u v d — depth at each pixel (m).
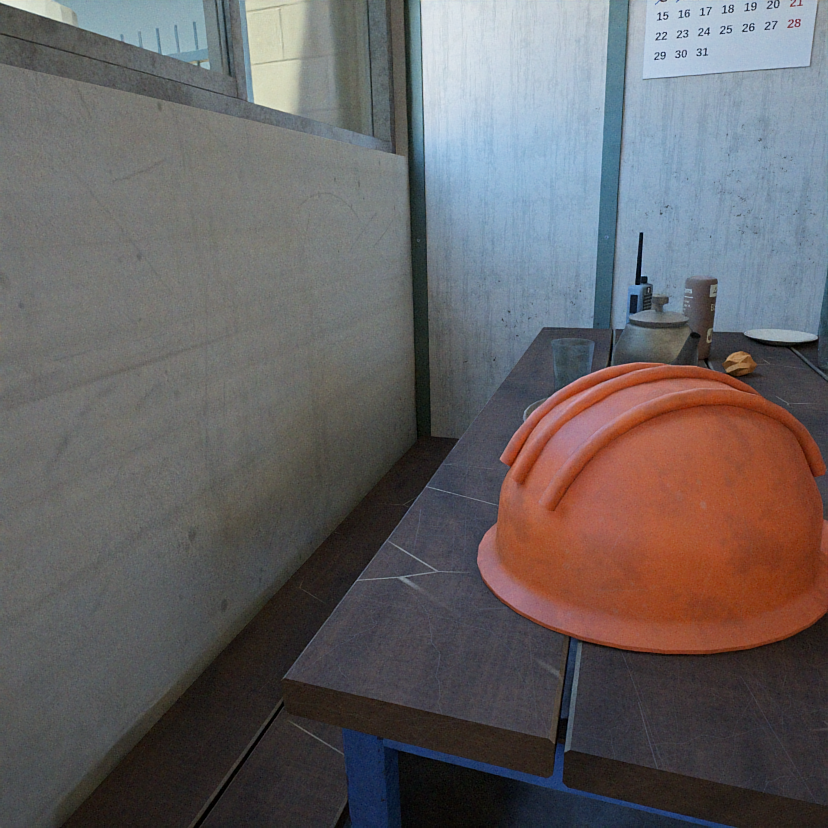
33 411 0.583
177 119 0.740
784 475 0.399
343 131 1.234
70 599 0.638
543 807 1.077
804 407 0.844
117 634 0.704
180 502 0.795
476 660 0.384
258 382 0.951
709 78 1.269
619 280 1.444
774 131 1.260
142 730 0.753
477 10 1.371
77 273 0.620
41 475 0.596
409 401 1.651
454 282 1.572
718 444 0.391
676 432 0.397
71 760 0.650
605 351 1.221
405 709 0.350
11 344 0.557
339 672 0.377
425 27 1.416
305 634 0.878
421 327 1.630
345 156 1.184
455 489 0.626
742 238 1.336
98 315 0.649
